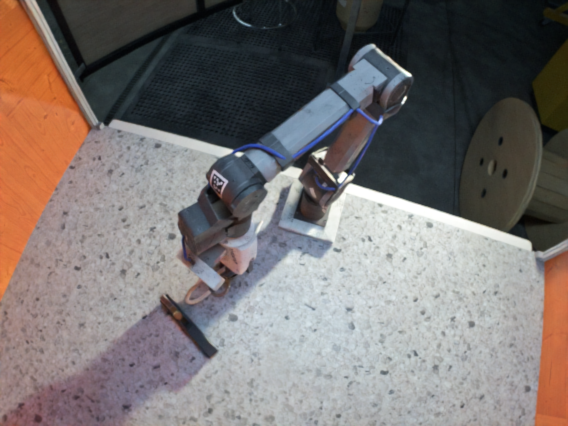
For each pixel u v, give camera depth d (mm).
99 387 646
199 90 2015
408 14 2552
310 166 702
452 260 828
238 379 684
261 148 458
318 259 810
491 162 1526
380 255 823
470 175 1726
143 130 939
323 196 703
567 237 1375
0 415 589
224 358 701
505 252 846
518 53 2520
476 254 839
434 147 1956
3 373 626
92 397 634
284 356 712
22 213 731
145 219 823
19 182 695
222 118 1928
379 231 850
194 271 565
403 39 2374
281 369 699
